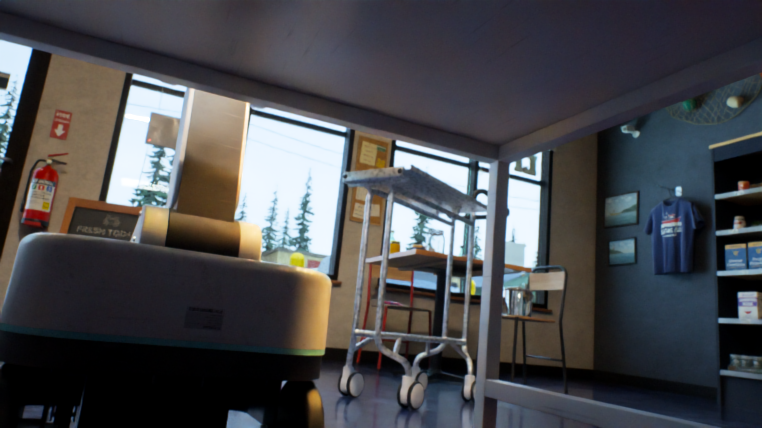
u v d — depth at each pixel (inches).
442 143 42.36
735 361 150.07
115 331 30.45
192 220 35.30
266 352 34.20
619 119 34.11
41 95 145.23
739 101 172.63
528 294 143.98
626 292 202.65
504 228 43.59
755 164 167.16
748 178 168.35
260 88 36.91
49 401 31.16
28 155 141.97
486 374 40.86
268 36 30.88
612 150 221.30
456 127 41.52
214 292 33.28
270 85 37.24
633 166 210.17
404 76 34.05
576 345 208.63
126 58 33.62
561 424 82.13
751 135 154.86
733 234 157.38
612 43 28.02
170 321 31.86
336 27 29.21
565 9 25.60
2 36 31.49
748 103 171.82
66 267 30.23
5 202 140.69
